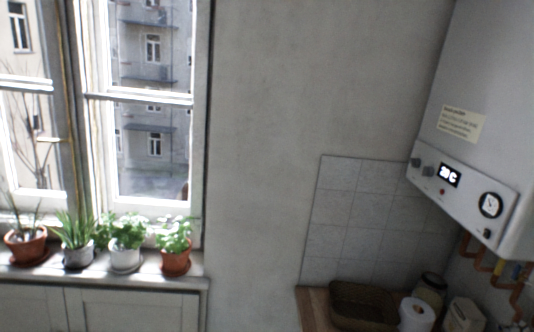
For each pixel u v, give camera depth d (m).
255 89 0.966
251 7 0.886
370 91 0.983
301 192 1.097
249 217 1.123
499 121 0.651
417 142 0.945
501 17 0.673
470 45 0.763
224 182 1.071
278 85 0.965
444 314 1.174
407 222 1.149
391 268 1.220
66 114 1.078
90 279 1.141
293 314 1.293
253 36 0.913
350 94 0.984
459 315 1.006
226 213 1.114
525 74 0.599
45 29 0.993
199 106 1.098
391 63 0.956
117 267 1.163
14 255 1.130
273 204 1.109
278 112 0.994
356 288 1.169
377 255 1.196
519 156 0.595
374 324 1.006
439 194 0.814
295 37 0.918
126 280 1.149
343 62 0.949
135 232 1.110
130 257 1.164
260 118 0.999
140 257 1.253
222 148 1.028
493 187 0.638
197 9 0.991
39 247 1.162
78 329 1.222
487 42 0.707
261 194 1.093
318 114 1.002
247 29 0.905
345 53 0.940
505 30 0.658
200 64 1.050
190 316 1.223
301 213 1.127
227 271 1.203
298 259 1.197
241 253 1.176
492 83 0.681
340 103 0.992
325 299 1.178
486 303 1.020
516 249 0.603
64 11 0.969
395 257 1.202
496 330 0.972
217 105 0.978
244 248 1.169
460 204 0.731
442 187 0.804
